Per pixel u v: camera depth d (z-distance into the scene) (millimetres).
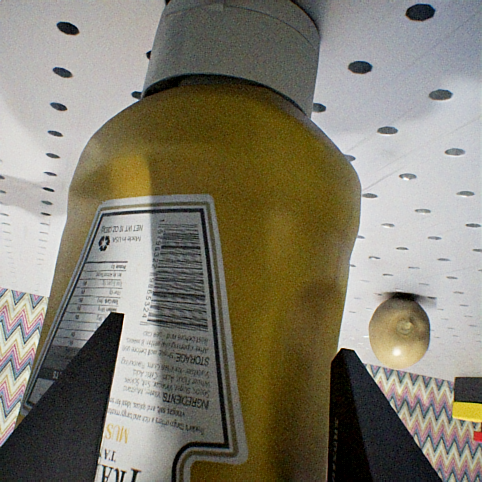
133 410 109
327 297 116
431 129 181
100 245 128
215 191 115
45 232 399
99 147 137
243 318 105
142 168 125
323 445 117
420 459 93
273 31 131
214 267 110
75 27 165
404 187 226
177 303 112
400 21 136
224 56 127
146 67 174
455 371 750
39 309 721
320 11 138
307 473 109
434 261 311
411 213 251
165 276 115
